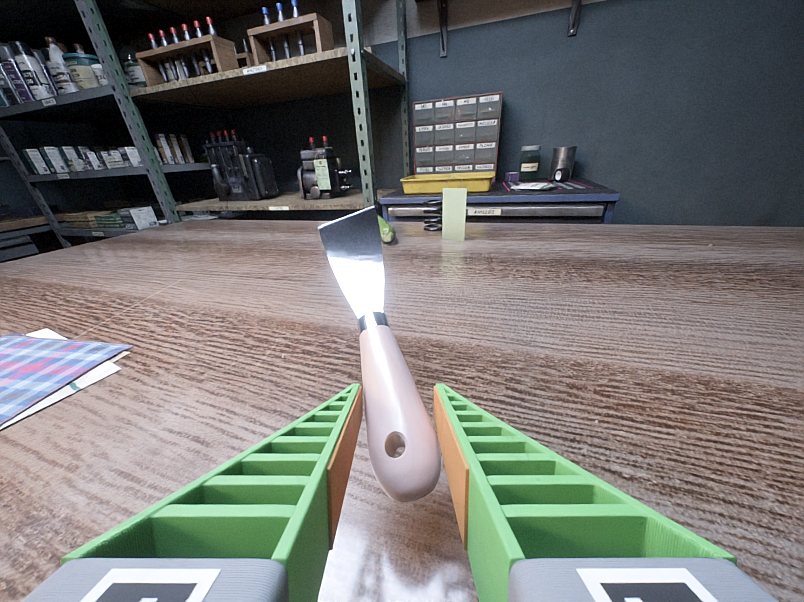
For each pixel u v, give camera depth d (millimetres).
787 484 152
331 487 79
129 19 1301
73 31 1370
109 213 1590
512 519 60
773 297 321
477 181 871
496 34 1007
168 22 1324
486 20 999
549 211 787
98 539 53
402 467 117
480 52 1042
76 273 560
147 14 1270
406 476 116
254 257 580
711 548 51
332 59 806
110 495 169
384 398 135
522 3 953
